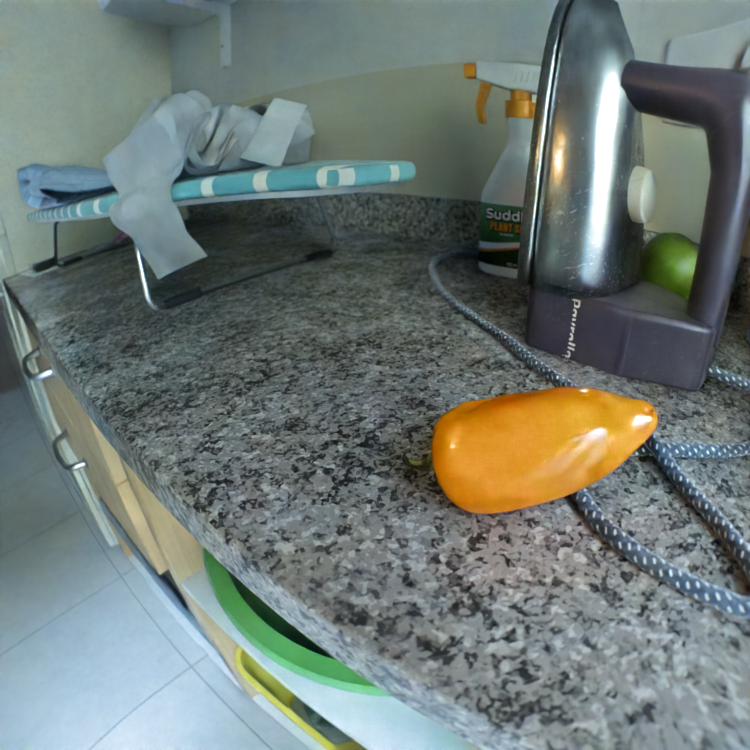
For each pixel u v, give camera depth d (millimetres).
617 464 140
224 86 767
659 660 99
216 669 877
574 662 105
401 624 124
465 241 578
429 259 512
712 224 198
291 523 163
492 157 518
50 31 649
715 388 239
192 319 361
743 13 295
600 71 204
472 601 130
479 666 109
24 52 632
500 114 485
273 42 646
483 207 429
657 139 378
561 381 243
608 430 135
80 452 635
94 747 685
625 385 247
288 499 175
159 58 821
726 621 106
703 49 309
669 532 144
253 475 188
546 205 247
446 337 313
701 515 149
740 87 164
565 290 257
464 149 537
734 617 106
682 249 323
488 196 420
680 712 86
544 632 117
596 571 135
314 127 673
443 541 154
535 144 240
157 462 194
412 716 381
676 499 160
